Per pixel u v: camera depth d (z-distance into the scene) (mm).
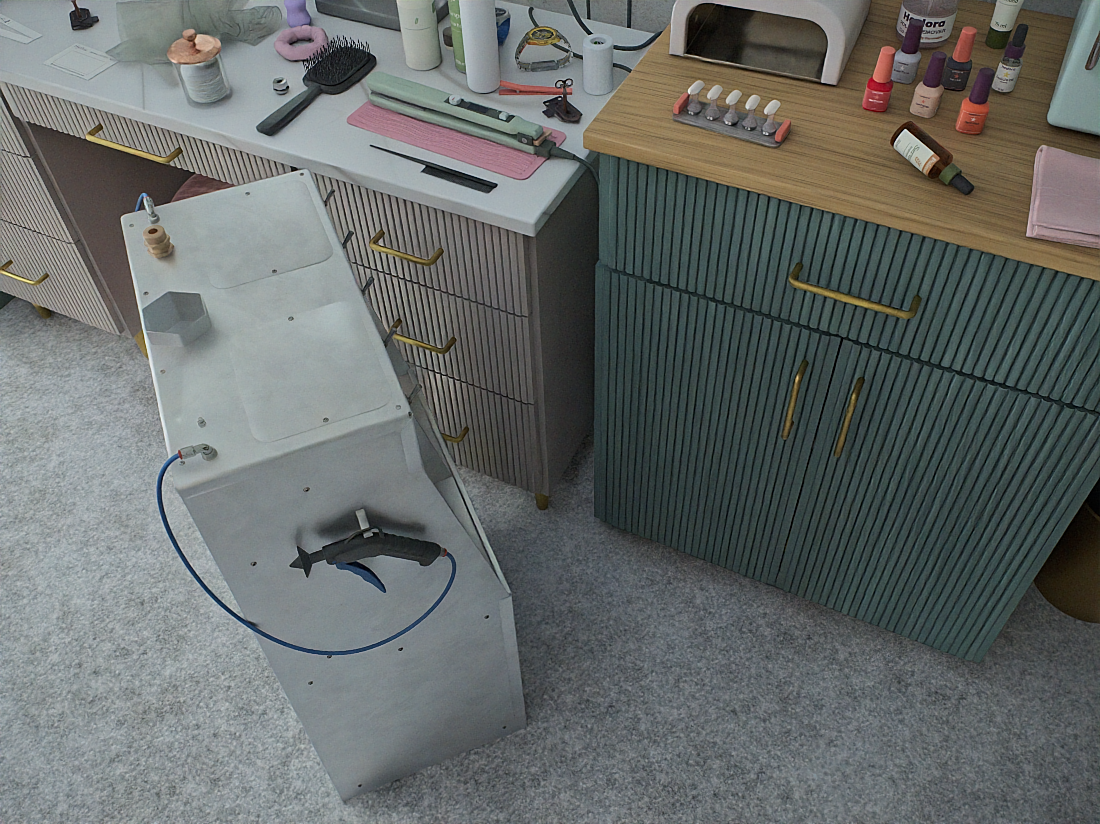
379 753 1500
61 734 1656
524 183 1347
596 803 1558
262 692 1695
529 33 1494
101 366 2208
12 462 2037
